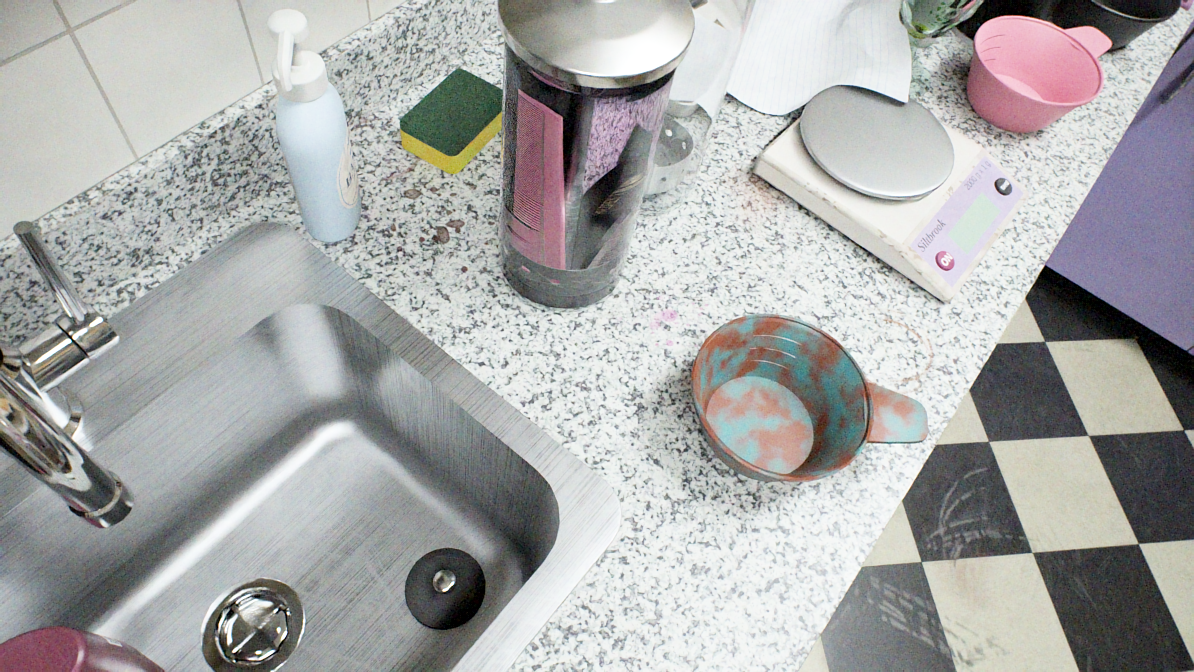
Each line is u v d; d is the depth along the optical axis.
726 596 0.527
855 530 0.562
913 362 0.643
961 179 0.718
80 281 0.566
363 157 0.688
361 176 0.677
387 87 0.708
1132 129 1.530
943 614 1.477
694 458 0.576
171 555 0.661
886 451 0.598
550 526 0.579
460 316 0.616
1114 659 1.470
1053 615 1.500
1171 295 1.691
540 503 0.587
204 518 0.674
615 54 0.424
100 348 0.510
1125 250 1.692
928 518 1.574
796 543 0.552
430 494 0.717
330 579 0.673
